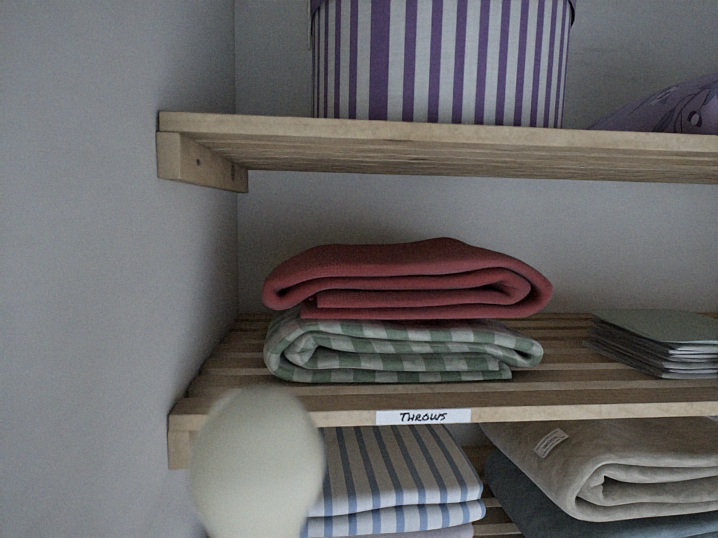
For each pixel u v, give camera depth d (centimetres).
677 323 65.9
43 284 25.1
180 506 51.7
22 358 23.3
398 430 72.5
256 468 17.6
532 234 95.6
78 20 28.6
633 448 61.8
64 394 27.3
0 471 21.8
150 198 41.4
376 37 49.8
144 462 40.5
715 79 55.4
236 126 43.0
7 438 22.2
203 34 60.6
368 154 57.9
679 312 73.7
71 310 28.0
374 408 48.7
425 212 92.6
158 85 43.3
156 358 43.4
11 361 22.5
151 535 42.4
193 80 55.8
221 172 62.3
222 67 73.2
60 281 26.8
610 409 51.3
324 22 55.6
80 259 29.1
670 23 92.6
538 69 50.6
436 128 45.0
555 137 46.4
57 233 26.4
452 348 56.5
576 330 82.9
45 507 25.5
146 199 40.4
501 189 93.6
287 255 90.8
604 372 61.3
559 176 85.4
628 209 97.1
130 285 37.1
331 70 54.8
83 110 29.3
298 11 84.9
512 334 57.4
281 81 86.2
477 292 54.7
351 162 68.0
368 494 56.2
